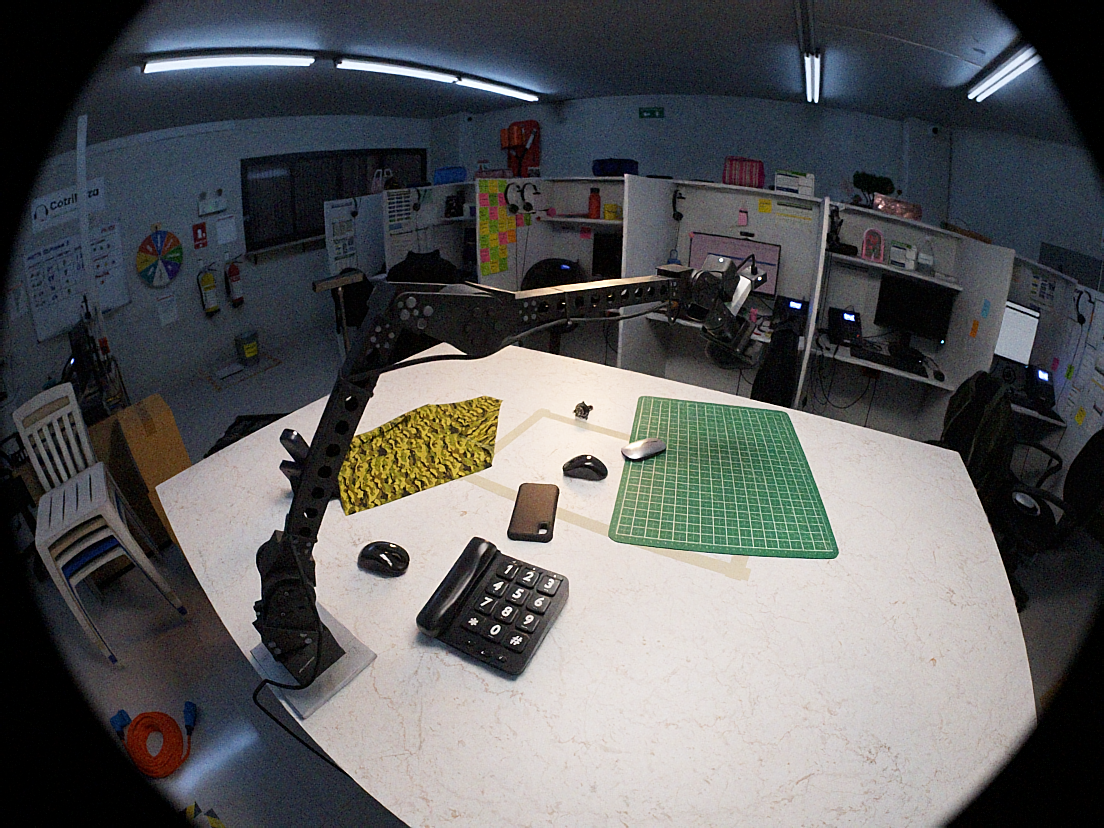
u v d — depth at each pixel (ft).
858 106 8.714
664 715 1.419
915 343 6.119
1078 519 2.409
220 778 1.920
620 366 6.795
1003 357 4.799
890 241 5.784
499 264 7.930
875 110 8.515
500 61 9.031
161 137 6.919
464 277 10.134
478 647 1.665
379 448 3.232
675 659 1.685
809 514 2.535
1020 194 5.786
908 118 7.843
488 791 1.092
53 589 2.716
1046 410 3.971
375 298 1.339
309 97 9.235
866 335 6.631
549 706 1.477
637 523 2.561
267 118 9.973
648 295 2.174
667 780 1.134
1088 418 3.019
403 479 2.893
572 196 8.662
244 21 3.735
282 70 6.523
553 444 3.383
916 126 7.829
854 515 2.482
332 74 7.832
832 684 1.410
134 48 2.617
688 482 2.925
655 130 12.946
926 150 7.964
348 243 10.363
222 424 8.221
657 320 7.912
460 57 8.406
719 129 11.870
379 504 2.630
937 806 0.640
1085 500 2.332
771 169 11.582
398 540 2.358
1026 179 5.442
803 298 7.072
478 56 8.474
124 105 4.216
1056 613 2.847
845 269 6.441
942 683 1.197
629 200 5.761
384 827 2.089
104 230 6.343
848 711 1.255
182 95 5.438
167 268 8.618
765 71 8.098
